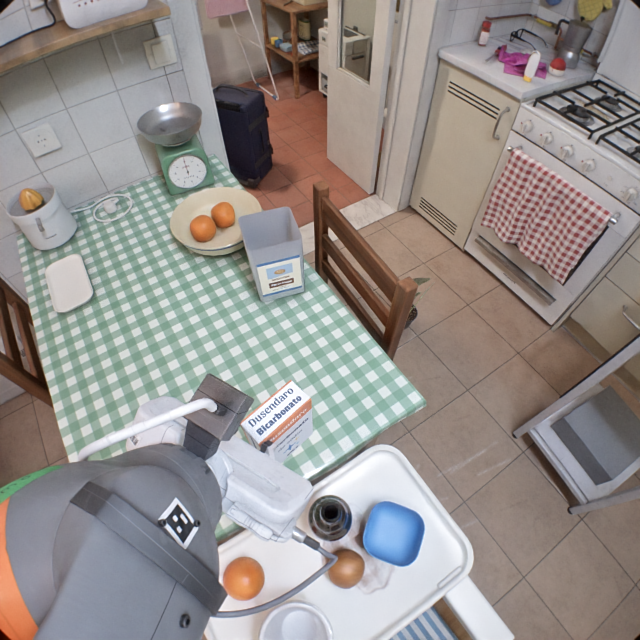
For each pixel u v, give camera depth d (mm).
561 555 1262
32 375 927
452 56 1470
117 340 901
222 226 1071
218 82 3073
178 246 1070
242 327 921
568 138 1257
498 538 1306
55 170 1065
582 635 1102
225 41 2848
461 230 1974
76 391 827
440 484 1417
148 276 1010
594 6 1302
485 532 1319
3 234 1099
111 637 135
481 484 1413
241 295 974
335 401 817
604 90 1374
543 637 1115
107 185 1197
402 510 678
